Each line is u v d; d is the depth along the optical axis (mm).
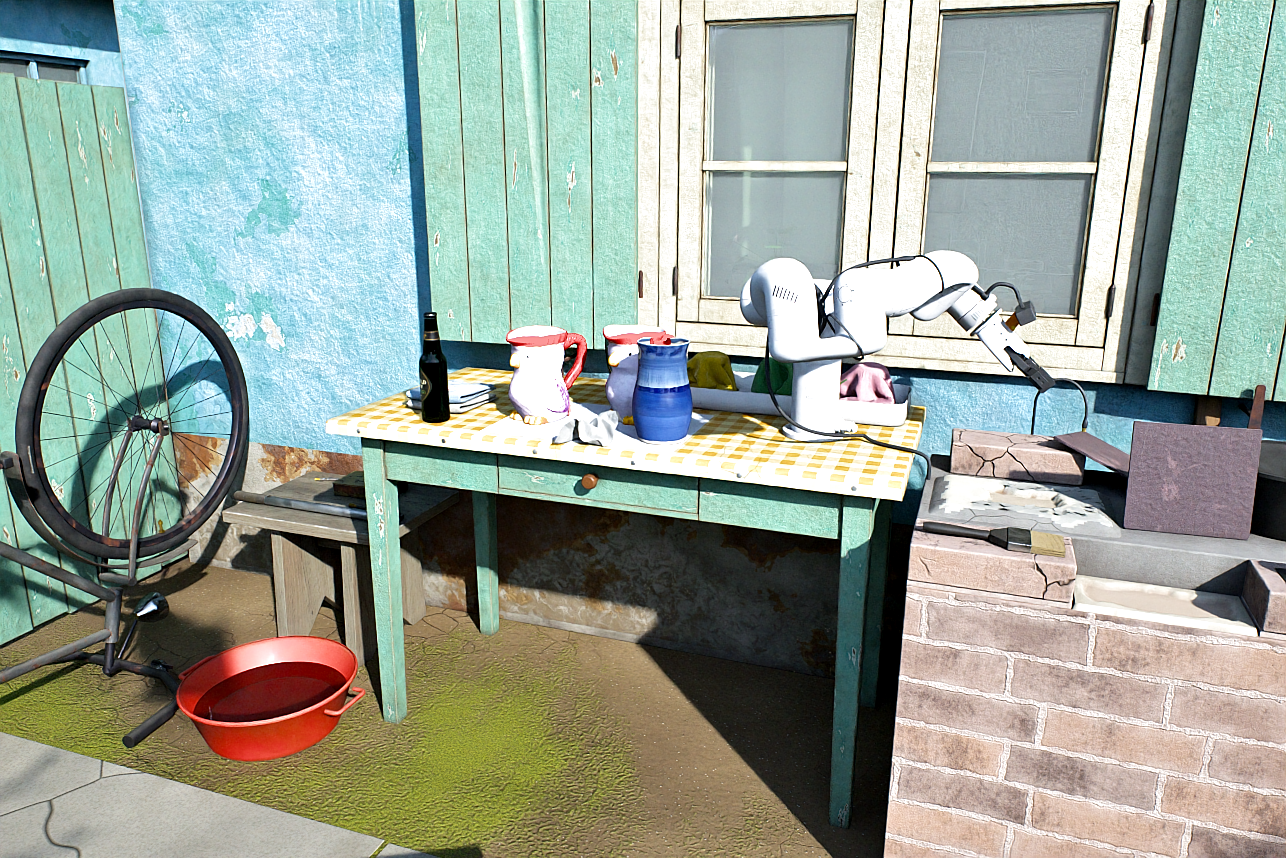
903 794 1604
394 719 2219
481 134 2252
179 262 2812
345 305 2646
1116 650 1421
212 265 2772
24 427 2091
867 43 1992
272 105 2562
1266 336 1816
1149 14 1804
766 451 1803
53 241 2552
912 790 1596
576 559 2600
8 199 2427
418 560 2687
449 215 2328
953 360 2096
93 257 2671
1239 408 1951
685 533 2465
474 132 2255
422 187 2469
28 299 2503
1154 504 1538
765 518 1778
